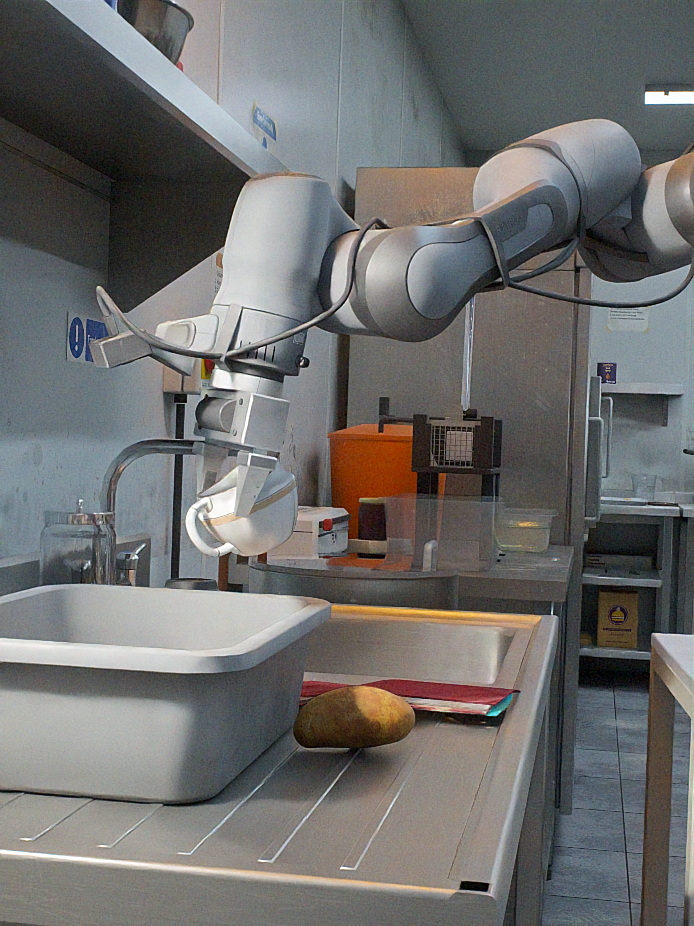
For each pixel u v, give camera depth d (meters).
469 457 3.239
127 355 1.173
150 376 2.345
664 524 6.631
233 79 2.791
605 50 5.500
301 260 1.209
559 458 3.870
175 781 1.027
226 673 1.033
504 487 3.897
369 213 3.959
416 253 1.179
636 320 7.305
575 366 3.876
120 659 1.005
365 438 3.501
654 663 1.781
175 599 1.393
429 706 1.373
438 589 2.421
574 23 5.165
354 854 0.925
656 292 7.287
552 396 3.872
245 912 0.845
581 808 4.493
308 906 0.838
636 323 7.305
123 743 1.029
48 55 1.420
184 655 0.998
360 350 3.967
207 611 1.386
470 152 7.455
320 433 3.811
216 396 1.253
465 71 5.884
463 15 5.117
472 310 3.382
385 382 3.955
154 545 2.402
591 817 4.387
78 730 1.035
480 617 2.187
